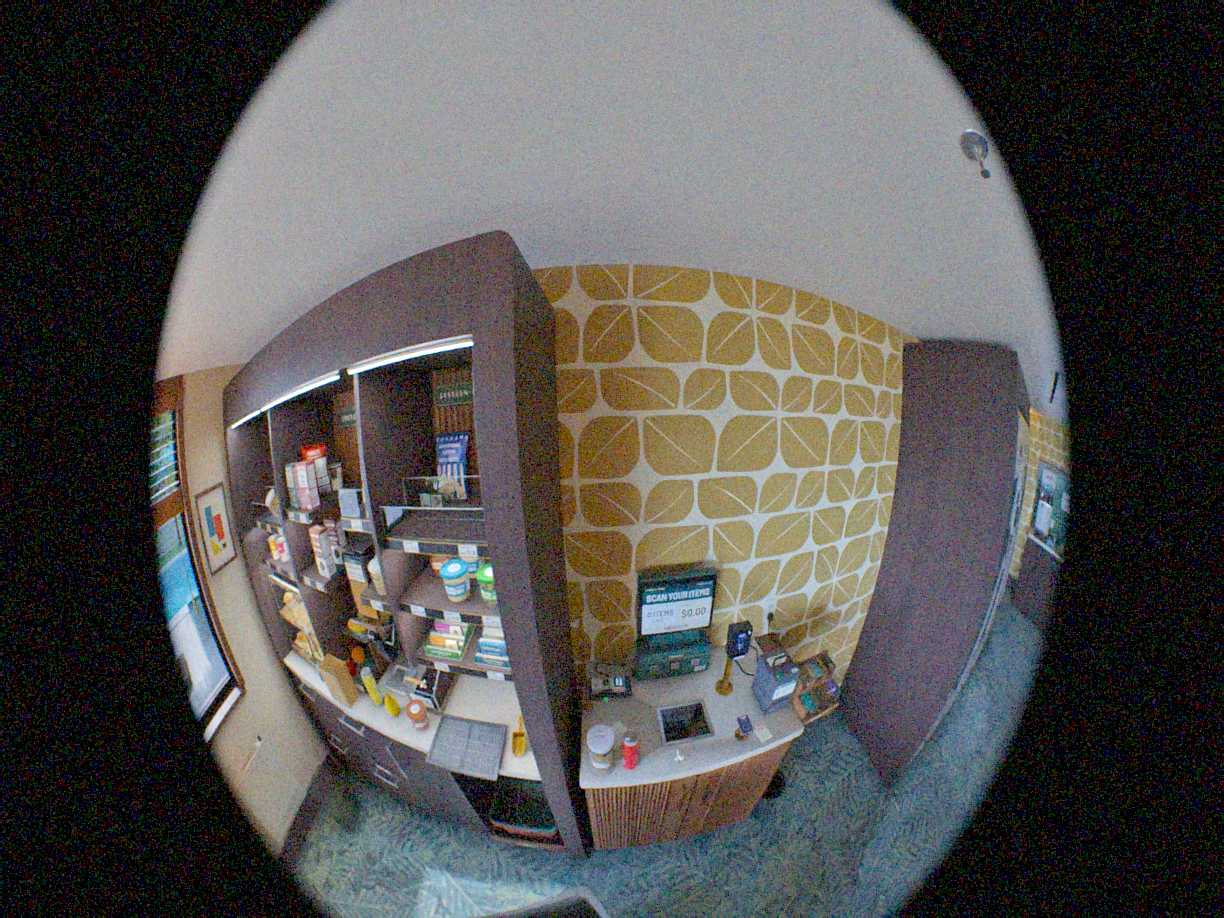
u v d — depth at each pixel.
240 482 0.553
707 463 1.133
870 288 0.754
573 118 0.331
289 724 0.570
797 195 0.446
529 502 0.612
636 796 0.797
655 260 0.952
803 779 1.096
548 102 0.289
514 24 0.140
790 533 1.212
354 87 0.101
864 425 1.142
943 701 0.492
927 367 0.881
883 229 0.397
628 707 1.027
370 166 0.266
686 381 1.075
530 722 0.666
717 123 0.319
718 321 1.040
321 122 0.105
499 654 0.809
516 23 0.140
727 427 1.112
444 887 0.540
